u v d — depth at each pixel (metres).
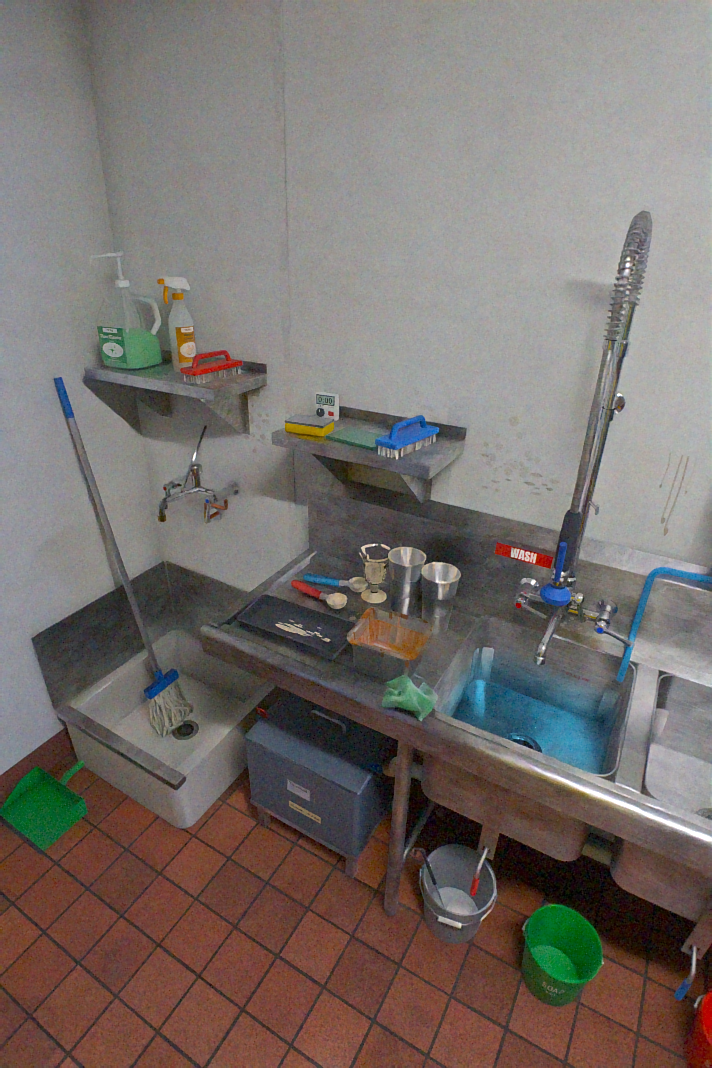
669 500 1.295
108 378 1.745
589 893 1.762
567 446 1.365
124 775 1.981
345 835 1.688
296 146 1.397
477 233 1.272
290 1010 1.471
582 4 1.010
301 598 1.643
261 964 1.570
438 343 1.423
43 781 2.086
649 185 1.077
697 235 1.071
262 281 1.606
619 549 1.388
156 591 2.385
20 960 1.550
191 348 1.706
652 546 1.357
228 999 1.492
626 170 1.085
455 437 1.503
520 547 1.477
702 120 0.995
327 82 1.296
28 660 1.950
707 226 1.057
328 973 1.554
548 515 1.460
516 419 1.401
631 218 1.114
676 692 1.365
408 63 1.197
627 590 1.377
